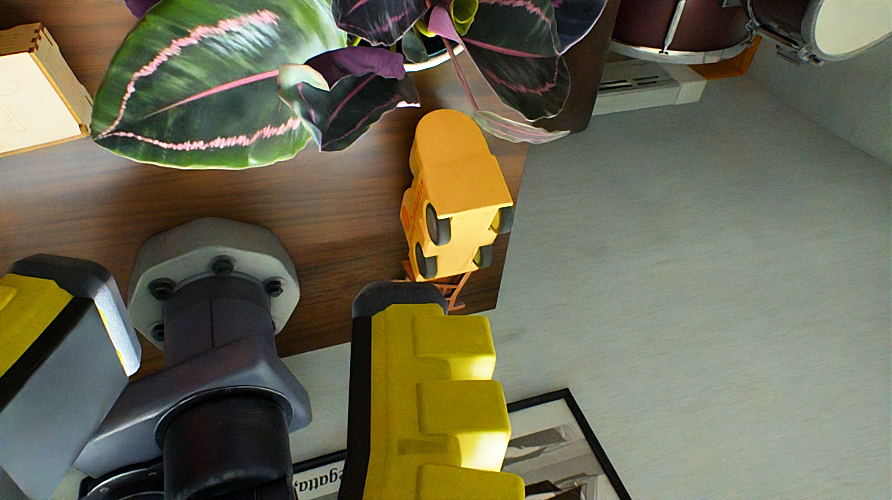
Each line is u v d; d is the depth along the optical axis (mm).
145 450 490
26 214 514
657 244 1209
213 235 554
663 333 1038
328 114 262
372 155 586
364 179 603
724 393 954
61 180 503
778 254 1205
